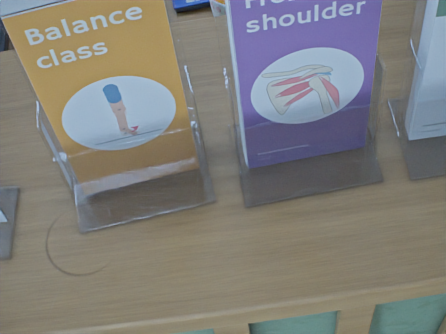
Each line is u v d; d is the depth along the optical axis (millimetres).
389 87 631
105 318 538
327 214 568
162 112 528
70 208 594
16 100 665
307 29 465
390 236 552
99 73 479
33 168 620
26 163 624
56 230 584
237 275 547
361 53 494
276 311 539
